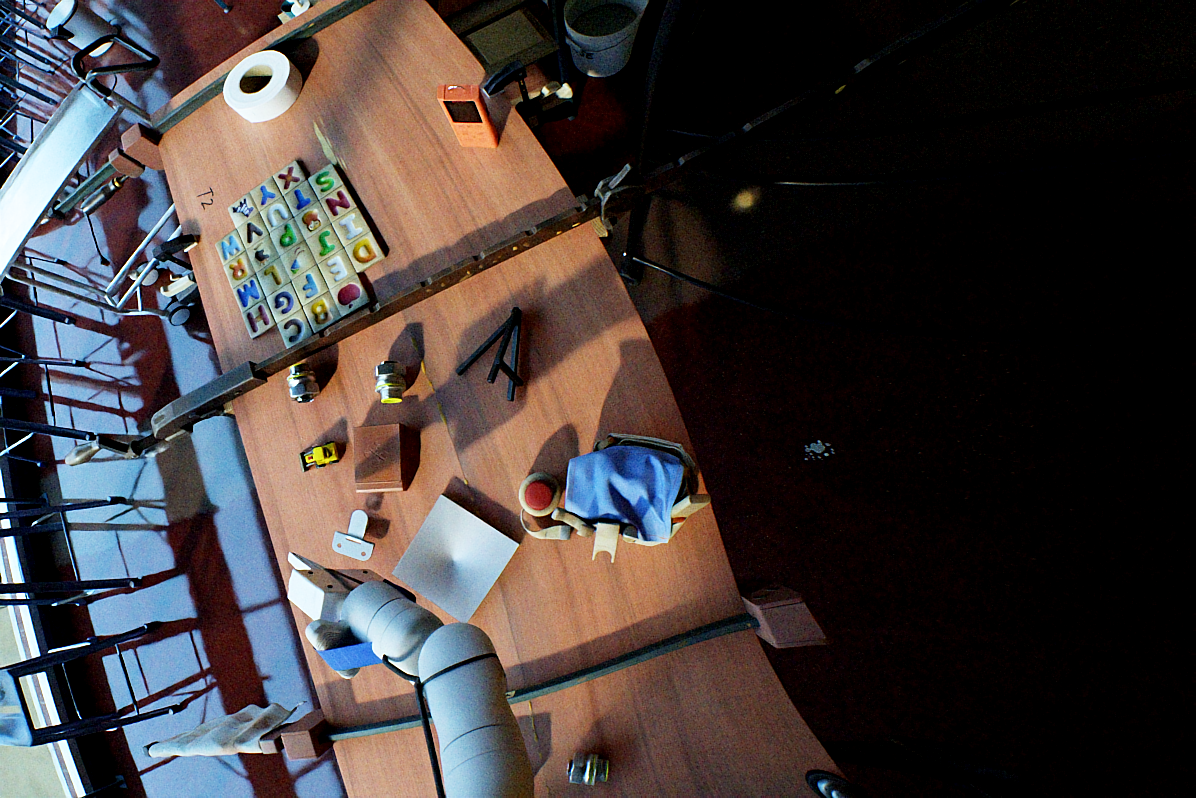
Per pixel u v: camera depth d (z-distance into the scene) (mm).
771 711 530
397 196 895
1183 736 991
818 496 1192
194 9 2755
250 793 2105
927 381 1122
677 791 569
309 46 1016
